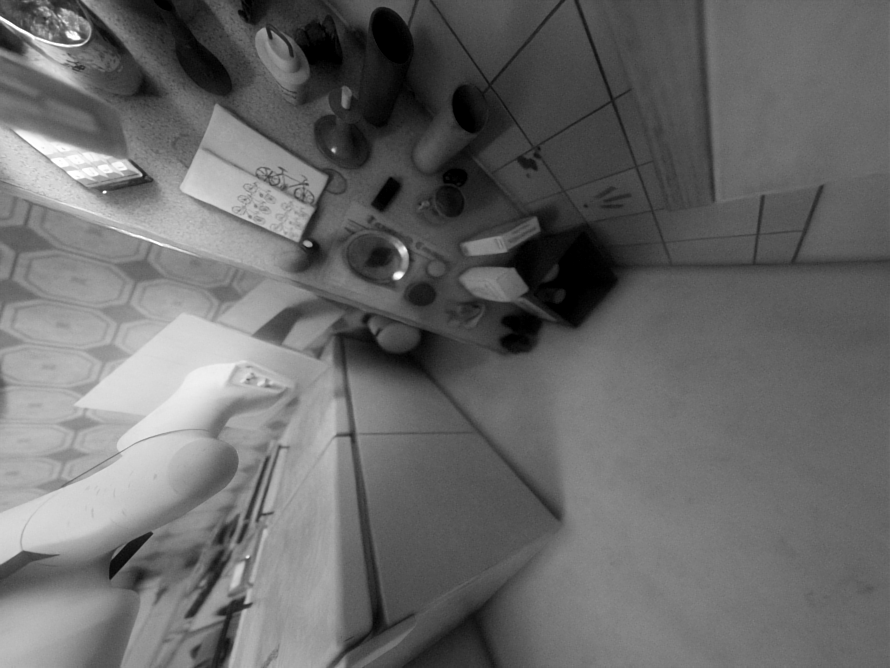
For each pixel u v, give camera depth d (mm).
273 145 383
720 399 477
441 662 538
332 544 343
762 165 131
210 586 953
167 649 1272
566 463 639
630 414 579
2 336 886
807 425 391
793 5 81
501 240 487
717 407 476
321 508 429
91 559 219
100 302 955
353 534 359
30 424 1042
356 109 336
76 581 207
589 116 356
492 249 536
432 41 340
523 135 433
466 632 607
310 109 390
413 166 497
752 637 350
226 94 345
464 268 680
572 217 614
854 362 384
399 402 870
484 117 362
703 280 585
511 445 788
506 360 975
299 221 443
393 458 560
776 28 86
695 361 531
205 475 248
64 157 301
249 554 877
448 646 568
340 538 347
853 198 330
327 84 385
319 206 459
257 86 354
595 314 764
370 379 976
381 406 787
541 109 374
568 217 621
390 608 291
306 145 409
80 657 159
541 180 527
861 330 391
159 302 1035
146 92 315
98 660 164
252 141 371
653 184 427
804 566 344
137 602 200
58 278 877
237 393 452
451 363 1275
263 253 456
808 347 424
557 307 870
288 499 618
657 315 628
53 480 1184
